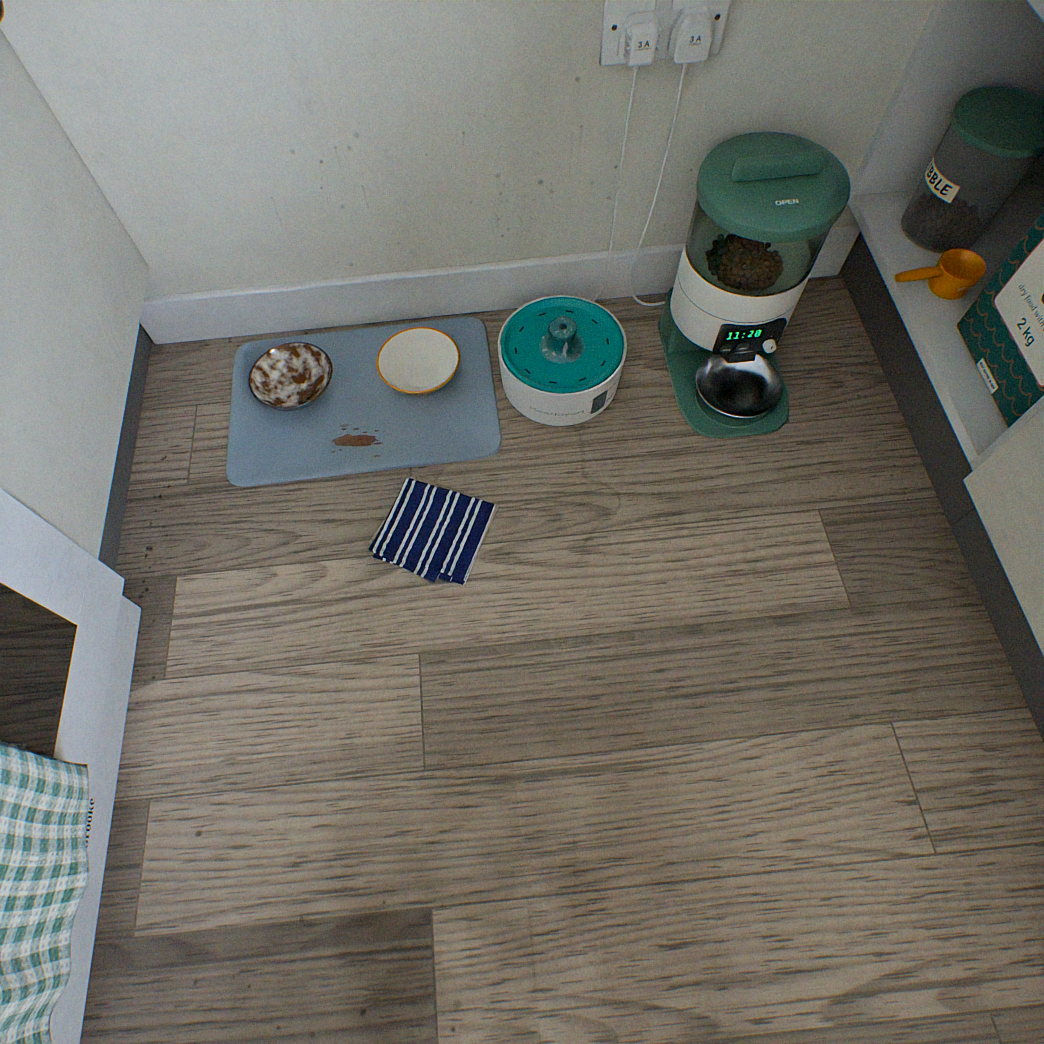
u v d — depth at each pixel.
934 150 0.996
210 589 0.990
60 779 0.590
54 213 0.833
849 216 1.109
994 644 0.907
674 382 1.108
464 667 0.924
